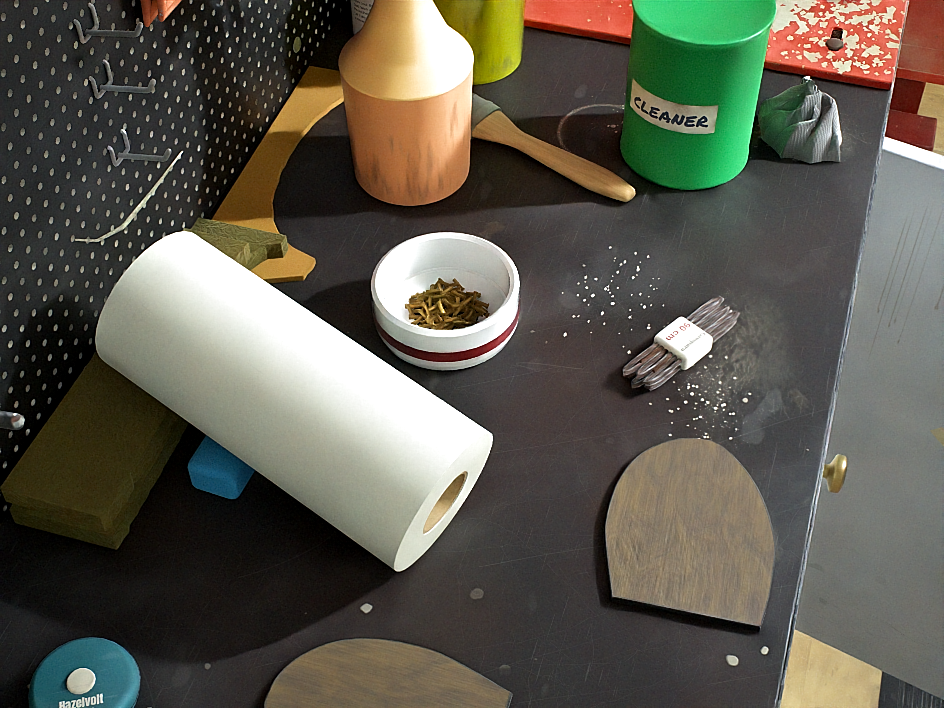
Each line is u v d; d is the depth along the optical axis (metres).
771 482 0.802
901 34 1.109
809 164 0.998
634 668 0.720
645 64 0.923
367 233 0.953
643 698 0.708
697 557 0.761
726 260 0.930
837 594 1.471
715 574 0.753
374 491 0.705
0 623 0.743
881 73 1.059
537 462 0.814
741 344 0.877
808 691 1.641
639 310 0.899
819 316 0.893
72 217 0.786
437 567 0.765
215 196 0.969
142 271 0.750
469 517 0.788
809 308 0.898
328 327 0.758
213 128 0.941
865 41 1.088
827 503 1.380
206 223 0.934
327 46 1.105
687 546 0.766
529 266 0.928
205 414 0.743
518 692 0.712
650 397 0.848
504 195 0.978
